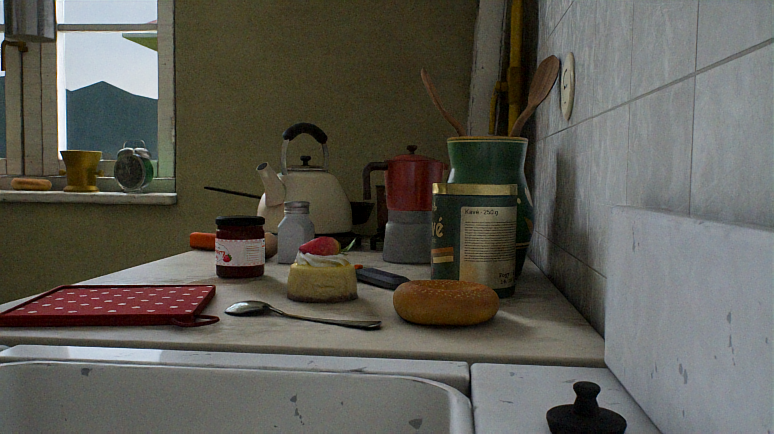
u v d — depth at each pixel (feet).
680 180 1.393
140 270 3.216
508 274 2.623
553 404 1.401
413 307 2.087
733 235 0.926
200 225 6.241
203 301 2.306
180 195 6.242
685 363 1.097
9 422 1.639
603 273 2.081
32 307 2.172
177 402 1.621
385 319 2.201
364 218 5.374
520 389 1.496
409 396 1.565
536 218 3.785
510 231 2.617
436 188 2.653
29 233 6.401
